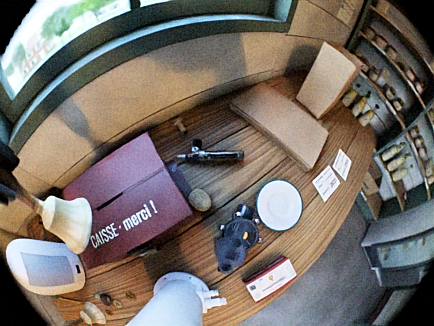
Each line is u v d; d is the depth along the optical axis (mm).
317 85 400
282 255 278
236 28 270
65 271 146
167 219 191
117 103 272
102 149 333
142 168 220
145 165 223
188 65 313
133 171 217
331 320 560
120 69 216
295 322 657
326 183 361
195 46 277
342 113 520
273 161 383
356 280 779
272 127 400
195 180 347
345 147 431
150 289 222
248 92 459
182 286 202
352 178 376
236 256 166
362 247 974
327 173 375
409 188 611
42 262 94
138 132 385
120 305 179
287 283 225
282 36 373
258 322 702
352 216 1158
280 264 247
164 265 255
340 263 927
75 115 209
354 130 482
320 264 950
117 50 174
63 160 246
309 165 355
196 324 107
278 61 487
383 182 994
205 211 317
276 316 724
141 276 234
